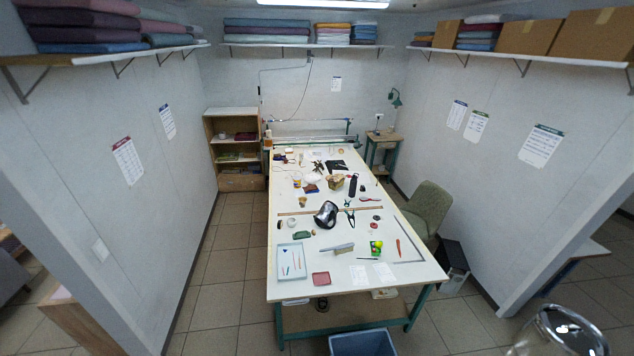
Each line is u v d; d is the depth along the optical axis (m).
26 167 0.897
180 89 2.391
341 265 1.589
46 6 0.896
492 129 2.079
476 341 1.939
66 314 1.409
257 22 2.670
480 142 2.210
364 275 1.524
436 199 2.409
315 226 1.912
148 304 1.635
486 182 2.169
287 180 2.515
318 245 1.738
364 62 3.239
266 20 2.679
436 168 2.850
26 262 2.528
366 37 2.819
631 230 3.120
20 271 2.123
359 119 3.689
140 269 1.567
